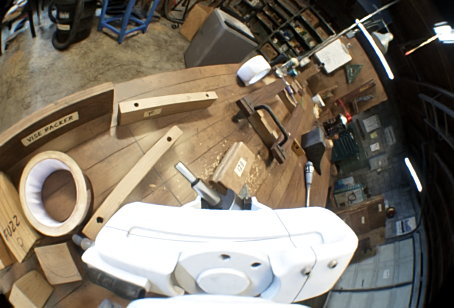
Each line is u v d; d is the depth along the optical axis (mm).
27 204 72
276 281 66
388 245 1691
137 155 227
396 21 559
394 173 2565
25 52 437
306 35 2461
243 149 327
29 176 85
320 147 542
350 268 2088
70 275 81
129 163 215
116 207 151
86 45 944
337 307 1438
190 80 356
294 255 62
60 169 143
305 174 535
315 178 608
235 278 68
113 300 116
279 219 113
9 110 377
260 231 100
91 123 193
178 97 263
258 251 72
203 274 69
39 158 98
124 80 1133
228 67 487
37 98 589
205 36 1288
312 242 84
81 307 77
